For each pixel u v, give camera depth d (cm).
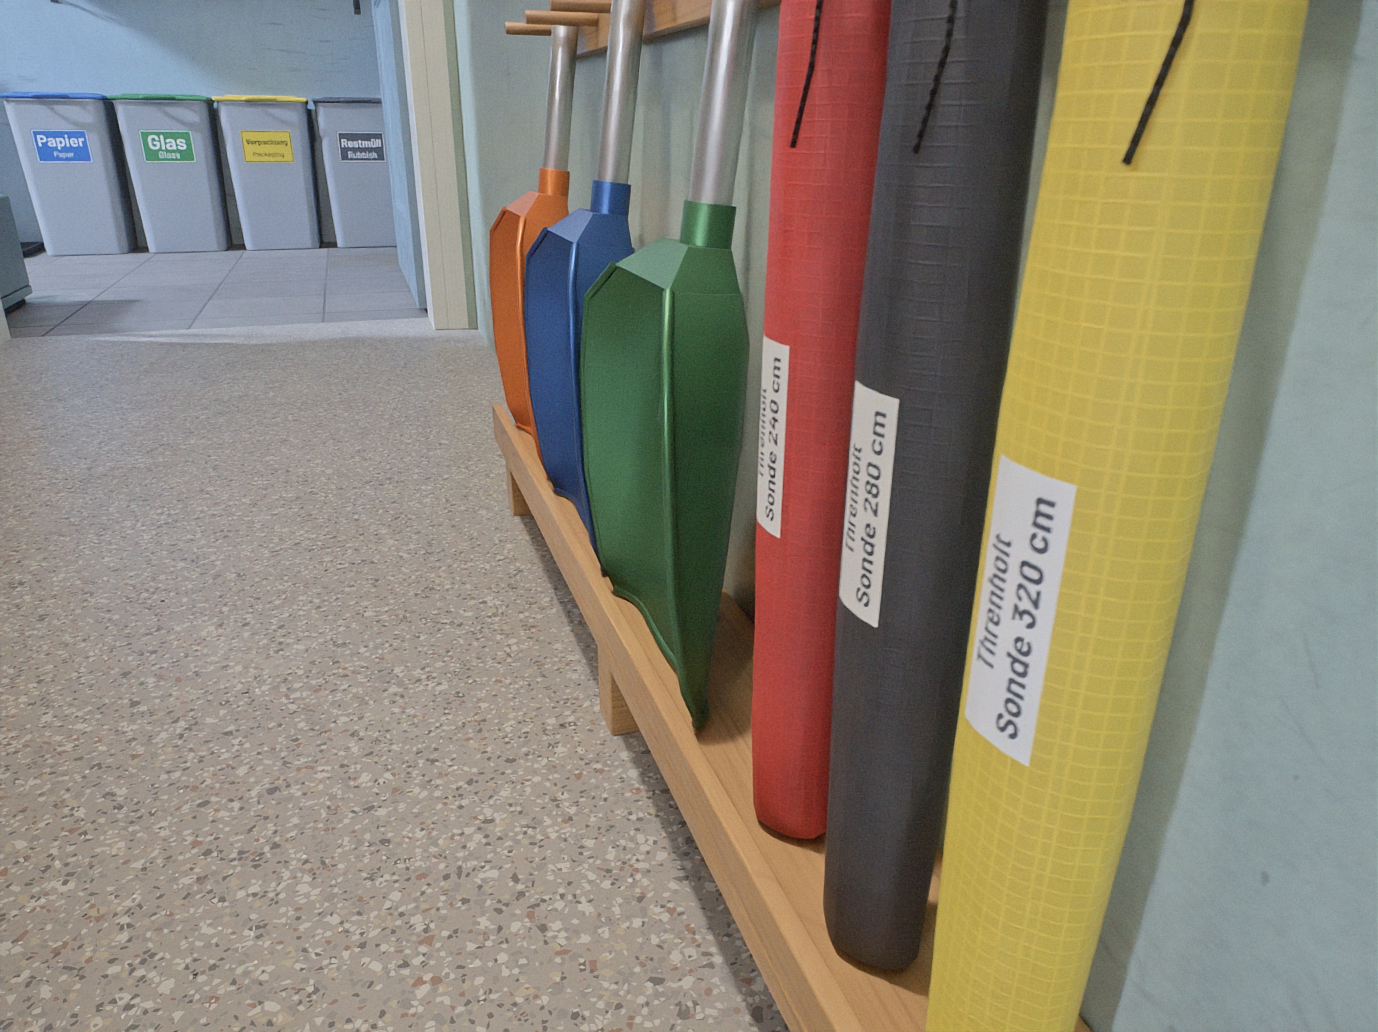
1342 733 28.4
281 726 77.8
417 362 196.8
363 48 375.0
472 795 70.0
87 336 217.8
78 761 73.3
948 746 38.8
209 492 126.8
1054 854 29.5
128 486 128.6
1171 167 22.2
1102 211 23.3
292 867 63.1
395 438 149.2
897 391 33.4
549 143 98.7
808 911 46.7
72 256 345.8
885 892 40.9
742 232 67.6
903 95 30.5
